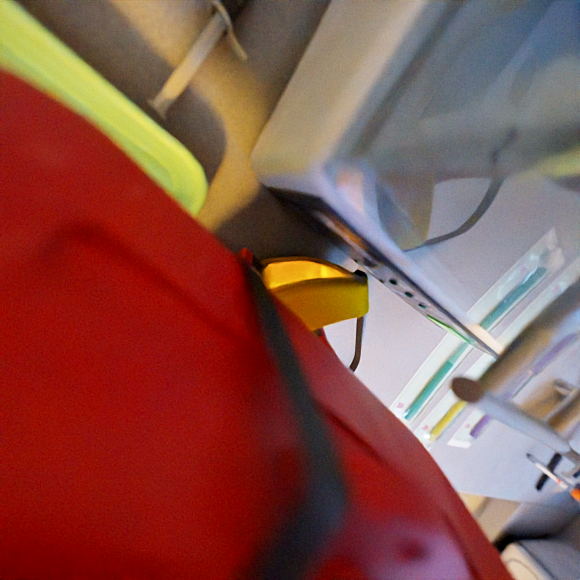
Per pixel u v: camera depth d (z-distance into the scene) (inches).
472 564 3.64
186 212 2.88
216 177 5.64
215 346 2.01
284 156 3.63
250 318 2.56
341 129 2.85
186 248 2.38
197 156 5.36
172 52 4.71
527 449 24.30
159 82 4.77
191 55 4.58
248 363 2.23
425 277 4.52
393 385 12.38
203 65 4.91
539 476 29.05
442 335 12.26
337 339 9.48
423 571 2.00
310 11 5.29
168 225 2.38
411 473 3.77
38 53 3.91
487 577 3.63
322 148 2.89
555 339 3.34
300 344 3.24
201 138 5.28
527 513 33.17
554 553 35.45
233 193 5.90
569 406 5.23
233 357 2.11
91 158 2.11
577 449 29.95
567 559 36.54
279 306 3.46
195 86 4.97
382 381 11.87
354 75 2.88
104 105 4.27
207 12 4.72
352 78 2.88
